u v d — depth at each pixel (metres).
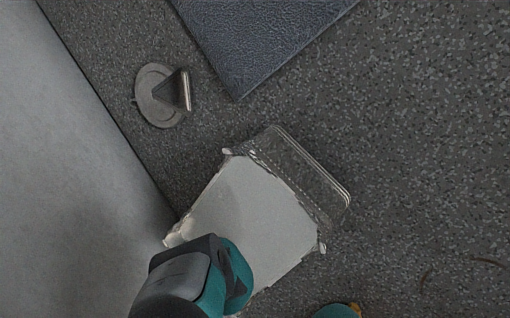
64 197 0.366
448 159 0.275
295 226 0.270
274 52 0.303
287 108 0.326
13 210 0.327
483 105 0.252
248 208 0.286
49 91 0.409
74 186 0.379
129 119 0.434
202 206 0.311
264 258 0.296
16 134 0.360
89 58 0.432
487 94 0.249
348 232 0.339
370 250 0.334
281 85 0.322
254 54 0.312
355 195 0.323
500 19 0.232
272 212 0.276
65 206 0.363
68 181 0.377
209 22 0.325
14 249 0.314
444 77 0.258
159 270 0.106
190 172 0.414
